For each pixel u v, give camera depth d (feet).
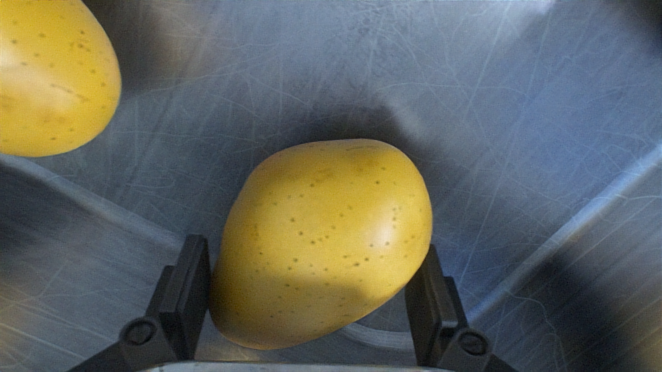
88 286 0.603
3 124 0.417
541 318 0.667
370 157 0.494
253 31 0.565
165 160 0.656
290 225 0.478
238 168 0.658
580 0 0.533
